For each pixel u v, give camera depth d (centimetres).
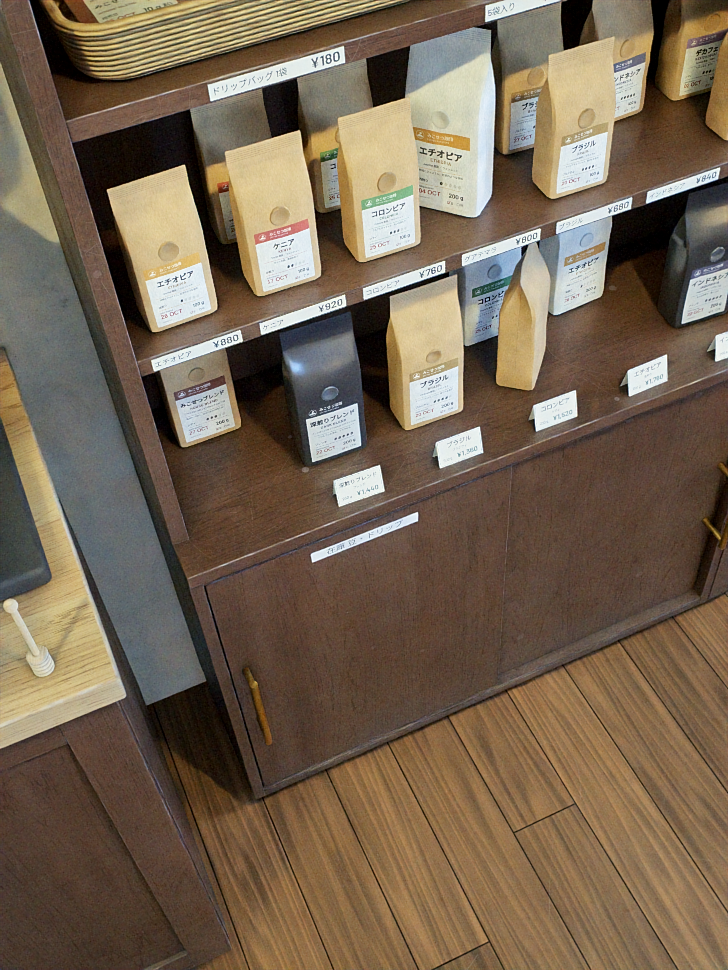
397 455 143.9
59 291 134.2
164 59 95.8
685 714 195.9
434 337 136.6
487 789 189.2
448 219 126.9
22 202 124.1
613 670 202.6
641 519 175.7
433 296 134.5
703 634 206.4
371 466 143.0
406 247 123.3
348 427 140.6
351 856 183.1
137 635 188.2
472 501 149.7
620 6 128.1
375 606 157.9
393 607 160.1
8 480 116.5
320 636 157.3
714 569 194.8
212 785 192.9
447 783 190.4
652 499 172.7
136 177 126.7
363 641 163.2
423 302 134.5
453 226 126.0
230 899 179.7
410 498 140.6
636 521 175.5
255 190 111.2
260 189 111.3
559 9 125.2
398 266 121.9
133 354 113.2
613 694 199.4
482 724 197.2
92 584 158.9
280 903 178.8
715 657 203.0
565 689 200.7
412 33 101.1
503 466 144.2
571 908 175.3
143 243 109.1
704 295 152.9
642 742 193.0
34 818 119.1
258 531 137.2
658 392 148.3
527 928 173.7
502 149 133.7
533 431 145.1
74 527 163.7
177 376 137.7
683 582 197.9
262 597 144.9
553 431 144.9
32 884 128.9
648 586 193.2
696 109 138.3
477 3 101.9
